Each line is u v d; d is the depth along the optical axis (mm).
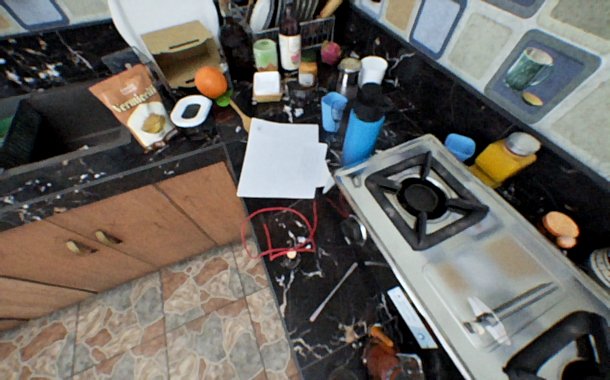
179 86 842
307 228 530
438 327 333
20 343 1048
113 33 860
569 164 454
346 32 970
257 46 815
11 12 733
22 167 634
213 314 1107
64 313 1114
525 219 426
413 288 364
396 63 775
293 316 431
